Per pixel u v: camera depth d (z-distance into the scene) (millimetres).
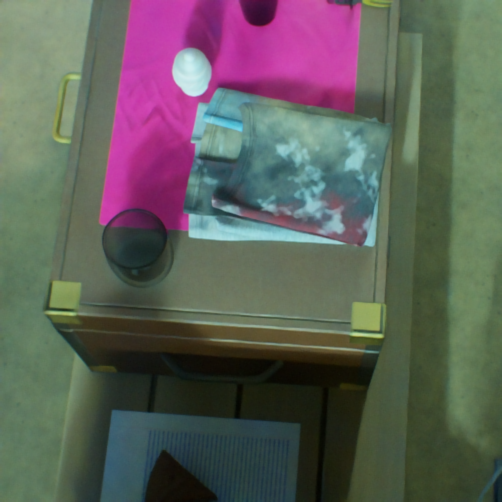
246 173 1444
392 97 1501
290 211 1419
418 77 1899
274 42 1526
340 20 1538
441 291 2064
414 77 1898
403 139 1860
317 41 1527
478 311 2052
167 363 1560
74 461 1676
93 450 1681
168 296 1404
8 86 2194
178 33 1528
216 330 1421
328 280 1413
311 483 1669
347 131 1446
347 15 1541
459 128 2176
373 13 1544
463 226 2108
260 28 1533
